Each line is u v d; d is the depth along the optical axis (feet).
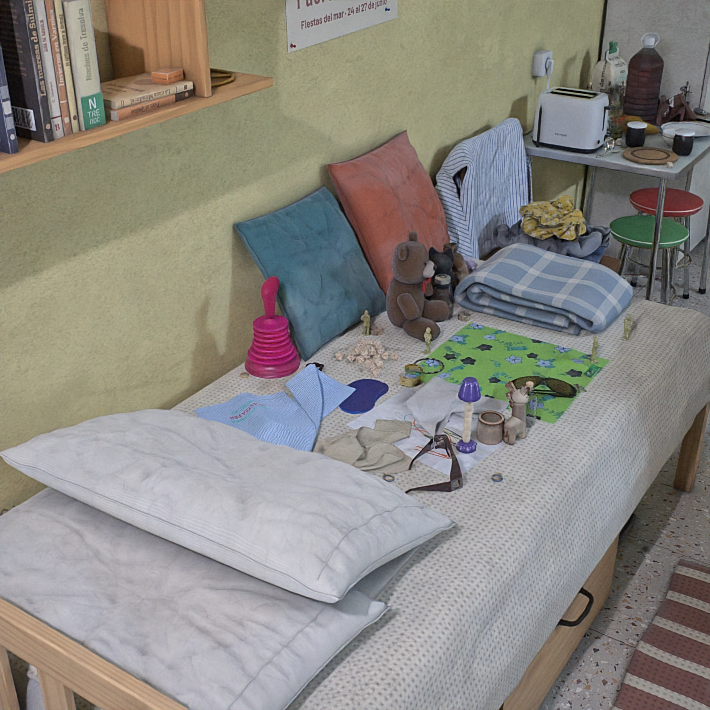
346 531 4.919
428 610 5.286
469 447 6.592
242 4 7.064
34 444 5.556
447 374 7.543
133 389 7.180
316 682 4.848
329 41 8.060
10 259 5.939
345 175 8.420
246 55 7.246
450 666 5.171
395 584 5.470
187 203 7.134
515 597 5.773
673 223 11.739
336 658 4.987
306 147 8.184
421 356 7.814
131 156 6.547
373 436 6.769
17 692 4.997
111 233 6.581
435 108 9.854
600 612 8.035
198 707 4.335
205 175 7.218
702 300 13.269
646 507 9.264
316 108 8.156
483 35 10.300
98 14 6.006
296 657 4.639
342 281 8.064
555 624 6.347
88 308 6.587
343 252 8.171
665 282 11.592
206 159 7.180
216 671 4.468
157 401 7.444
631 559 8.611
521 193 10.975
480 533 5.853
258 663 4.538
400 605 5.322
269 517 4.892
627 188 13.715
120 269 6.741
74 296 6.453
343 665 4.944
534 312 8.237
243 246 7.824
